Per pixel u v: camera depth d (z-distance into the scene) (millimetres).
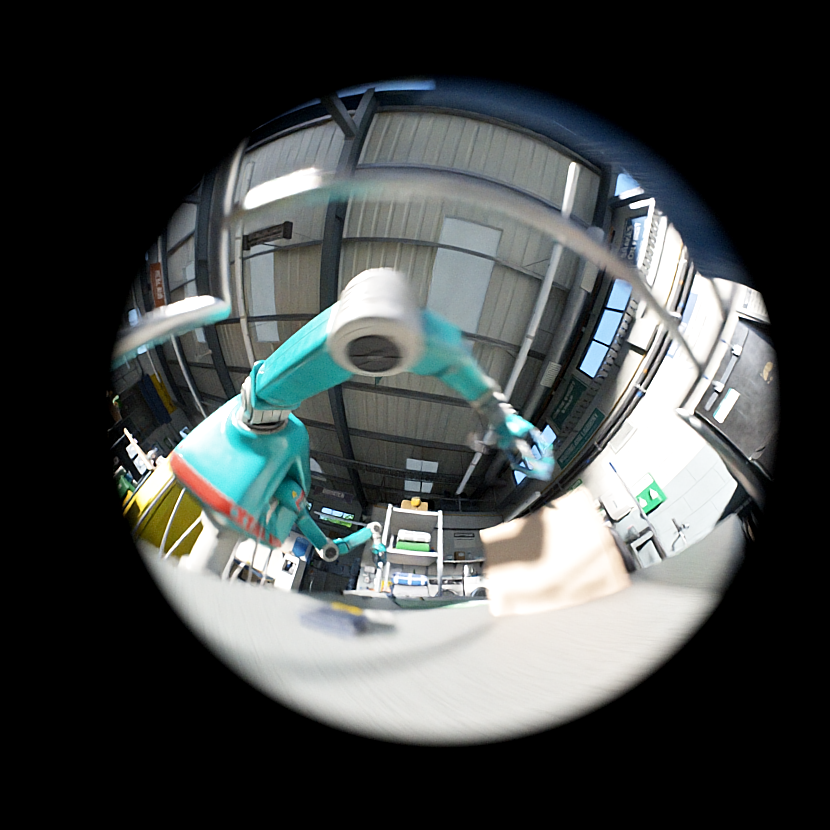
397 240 1910
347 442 4245
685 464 700
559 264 2133
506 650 72
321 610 114
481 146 934
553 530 281
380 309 122
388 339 138
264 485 216
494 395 367
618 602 81
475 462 3198
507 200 55
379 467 3936
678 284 626
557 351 2242
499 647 81
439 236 1991
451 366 217
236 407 238
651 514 904
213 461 155
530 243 1975
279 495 310
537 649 60
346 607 210
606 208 1053
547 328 2835
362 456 4904
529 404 2825
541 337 2946
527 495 3227
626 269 65
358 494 5453
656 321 1036
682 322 722
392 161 1108
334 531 5258
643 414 1268
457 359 208
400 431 4288
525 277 2334
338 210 1411
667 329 88
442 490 6023
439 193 57
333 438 4469
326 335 138
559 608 161
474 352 3163
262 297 2263
